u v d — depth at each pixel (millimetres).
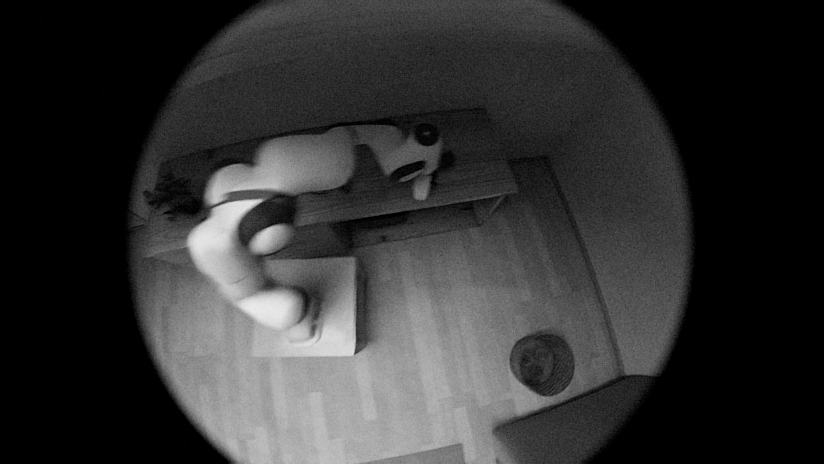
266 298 604
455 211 1457
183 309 1282
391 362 1256
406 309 1344
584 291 1410
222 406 1134
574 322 1350
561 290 1408
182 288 1320
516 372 1178
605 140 1170
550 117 1289
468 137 1081
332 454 1099
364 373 1233
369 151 1037
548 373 1252
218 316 1284
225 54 383
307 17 282
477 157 1049
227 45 316
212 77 681
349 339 939
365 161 1020
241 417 1126
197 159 1002
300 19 284
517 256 1465
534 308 1370
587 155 1313
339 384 1211
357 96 969
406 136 1069
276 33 335
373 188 981
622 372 1232
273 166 396
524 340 1238
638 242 1087
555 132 1427
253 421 1125
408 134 1073
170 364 1175
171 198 797
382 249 1447
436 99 1060
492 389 1228
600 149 1215
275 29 310
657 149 893
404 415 1176
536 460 724
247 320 1287
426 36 621
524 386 1236
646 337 1075
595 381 1245
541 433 898
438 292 1380
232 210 381
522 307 1369
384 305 1346
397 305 1349
